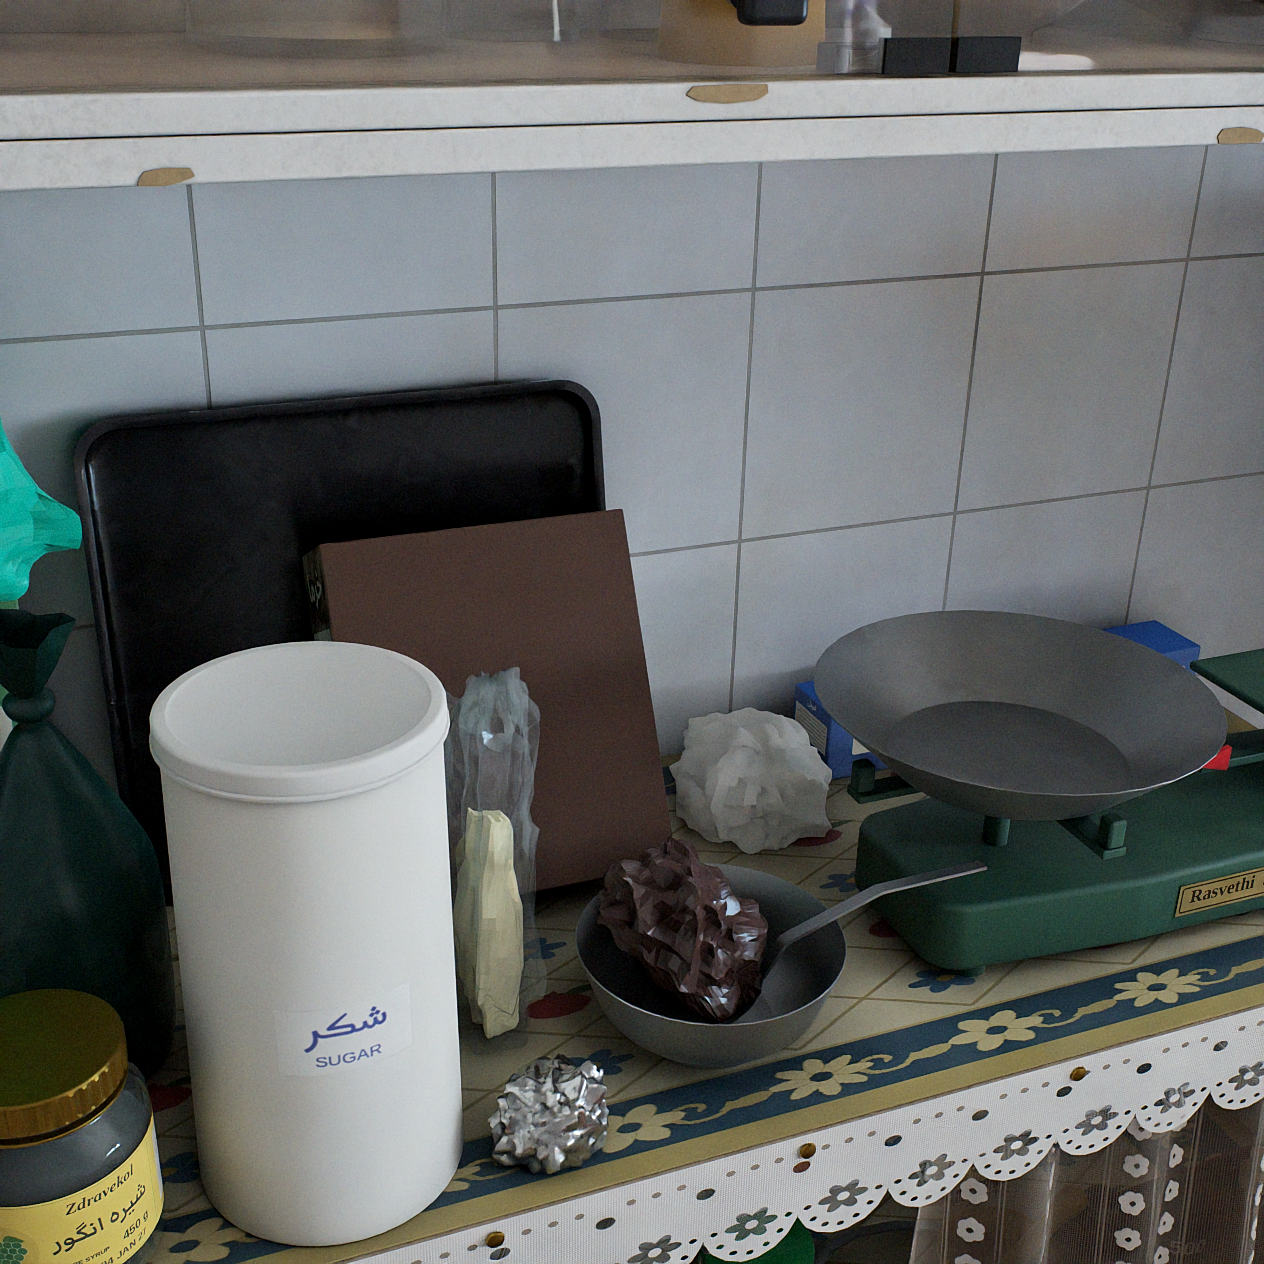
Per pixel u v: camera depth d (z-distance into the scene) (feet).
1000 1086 2.532
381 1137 2.139
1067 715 2.935
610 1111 2.443
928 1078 2.527
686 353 3.125
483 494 3.032
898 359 3.316
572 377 3.053
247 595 2.904
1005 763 2.768
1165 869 2.791
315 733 1.969
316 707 2.033
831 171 3.084
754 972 2.499
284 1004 2.013
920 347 3.325
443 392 2.907
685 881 2.317
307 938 1.975
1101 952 2.846
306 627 2.958
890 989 2.735
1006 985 2.752
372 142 1.799
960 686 2.996
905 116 2.040
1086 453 3.609
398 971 2.059
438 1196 2.274
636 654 2.908
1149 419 3.639
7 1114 1.929
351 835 1.937
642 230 2.986
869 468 3.400
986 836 2.851
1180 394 3.643
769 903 2.735
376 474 2.946
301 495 2.902
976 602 3.665
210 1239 2.192
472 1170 2.322
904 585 3.565
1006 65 2.072
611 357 3.067
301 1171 2.125
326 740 1.953
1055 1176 2.924
